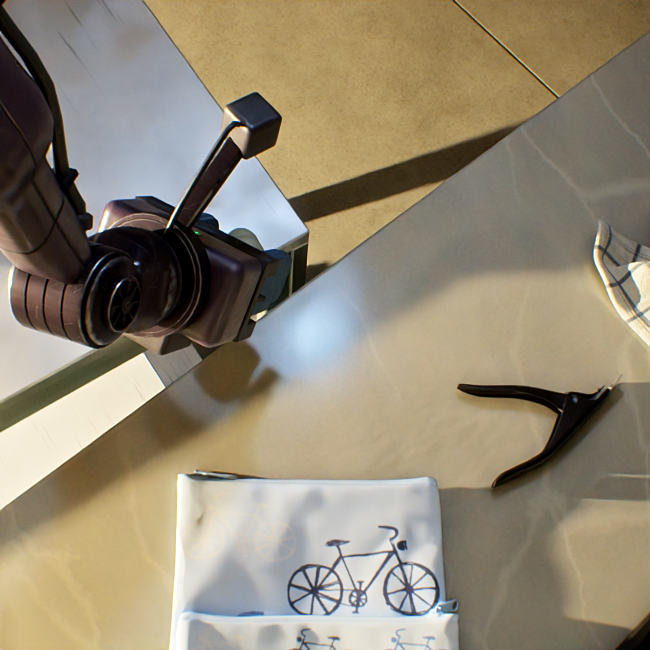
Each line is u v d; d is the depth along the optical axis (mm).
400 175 1868
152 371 1425
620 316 754
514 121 1930
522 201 788
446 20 2016
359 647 636
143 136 772
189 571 652
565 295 758
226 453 696
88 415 1395
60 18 811
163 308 531
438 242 770
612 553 683
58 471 685
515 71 1976
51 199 430
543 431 715
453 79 1961
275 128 536
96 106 780
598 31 2026
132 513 676
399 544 668
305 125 1900
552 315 751
